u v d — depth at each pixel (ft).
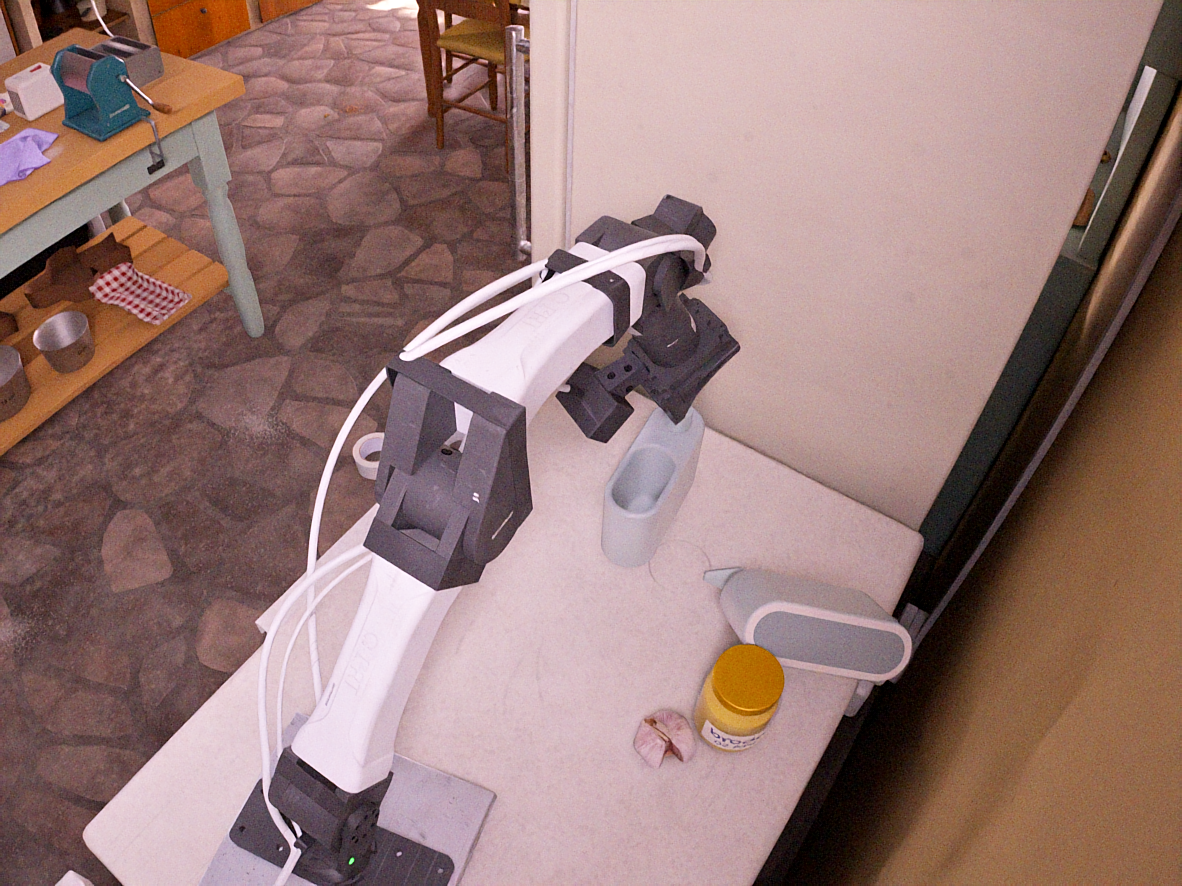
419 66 12.018
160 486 6.646
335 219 9.241
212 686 5.511
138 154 5.788
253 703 2.621
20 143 5.167
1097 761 1.219
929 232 2.531
